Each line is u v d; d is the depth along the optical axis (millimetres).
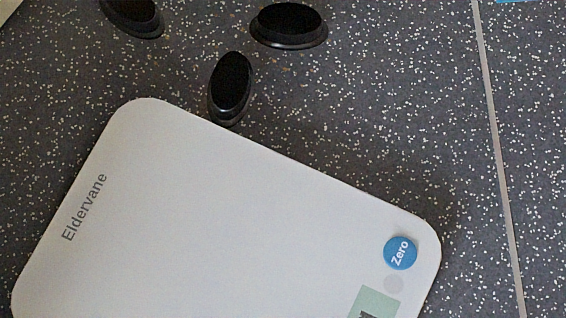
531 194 643
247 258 605
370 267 605
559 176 647
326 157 648
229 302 596
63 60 666
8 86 659
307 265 604
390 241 608
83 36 672
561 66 672
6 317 611
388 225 613
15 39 670
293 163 625
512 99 664
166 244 607
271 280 601
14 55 666
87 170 621
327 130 654
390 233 612
